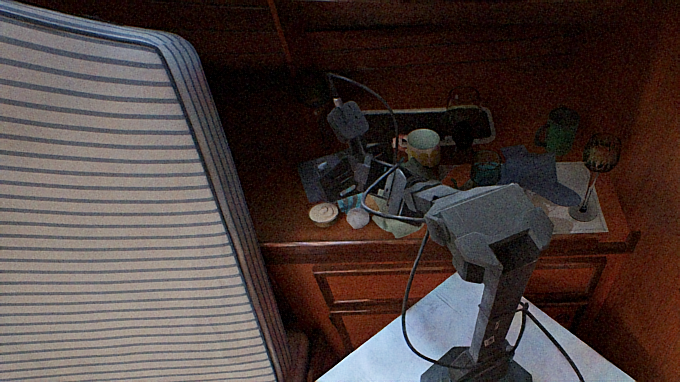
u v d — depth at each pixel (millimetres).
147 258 836
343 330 1265
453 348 846
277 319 1033
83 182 758
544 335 878
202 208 796
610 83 1171
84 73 683
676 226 866
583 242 1021
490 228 426
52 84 689
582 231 1070
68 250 820
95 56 675
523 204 443
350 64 1357
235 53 1297
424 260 1038
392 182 662
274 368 1020
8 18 666
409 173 700
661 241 926
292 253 993
